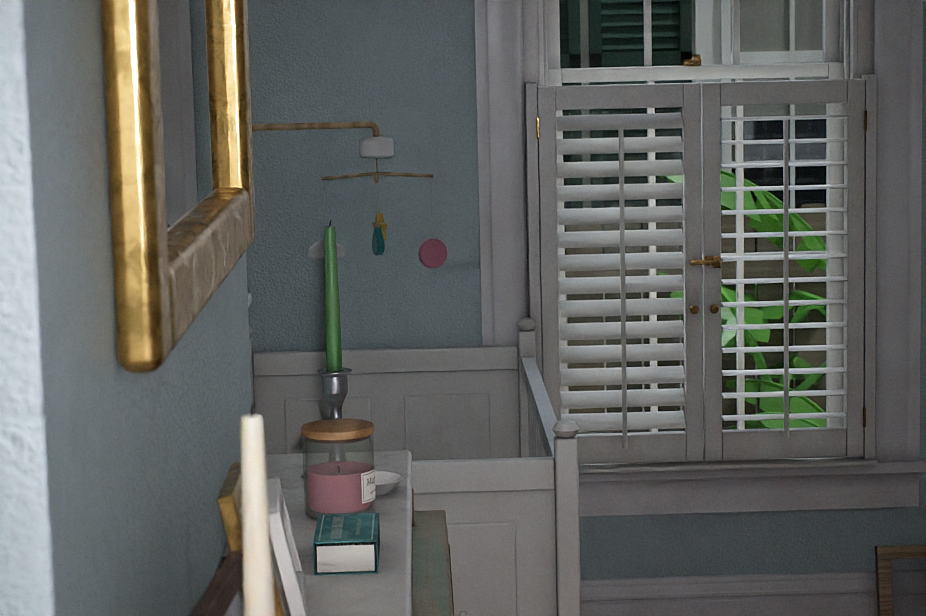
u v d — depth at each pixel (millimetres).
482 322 5262
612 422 5282
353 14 5166
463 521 3878
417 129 5211
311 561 2103
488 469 3858
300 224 5236
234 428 2340
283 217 5232
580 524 5365
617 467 5279
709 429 5286
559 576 3882
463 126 5213
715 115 5175
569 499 3862
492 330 5268
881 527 5389
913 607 5398
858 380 5279
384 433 5234
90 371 1338
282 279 5254
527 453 5236
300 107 5195
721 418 5283
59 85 1250
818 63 5277
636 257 5237
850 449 5304
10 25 1138
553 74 5261
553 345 5245
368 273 5258
